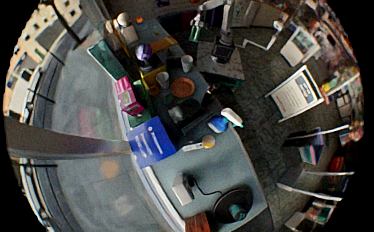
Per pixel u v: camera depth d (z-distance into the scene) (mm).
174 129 604
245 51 1536
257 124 1140
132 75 627
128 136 389
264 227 613
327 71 1814
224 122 426
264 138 1081
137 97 441
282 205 711
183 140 584
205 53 1037
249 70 1395
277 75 1387
